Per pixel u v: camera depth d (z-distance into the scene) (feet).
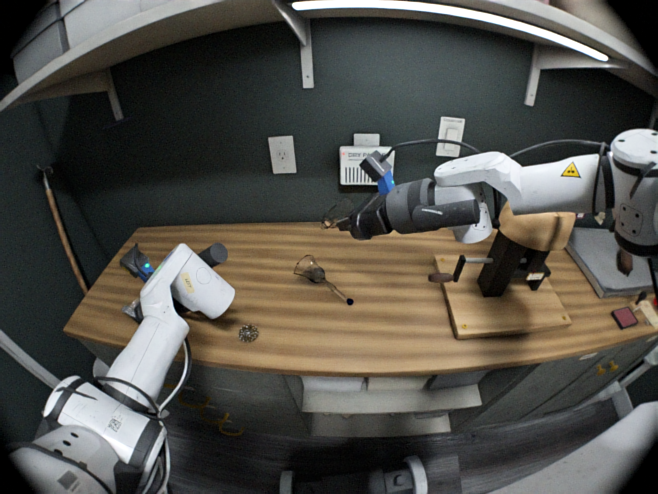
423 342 1.829
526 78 1.769
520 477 2.833
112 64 1.695
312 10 1.313
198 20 1.087
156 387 0.913
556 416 3.430
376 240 2.711
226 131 2.347
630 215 0.597
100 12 0.795
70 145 2.343
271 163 2.564
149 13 0.805
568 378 2.124
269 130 2.340
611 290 1.850
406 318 1.997
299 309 2.113
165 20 0.878
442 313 2.004
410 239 2.703
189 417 3.448
